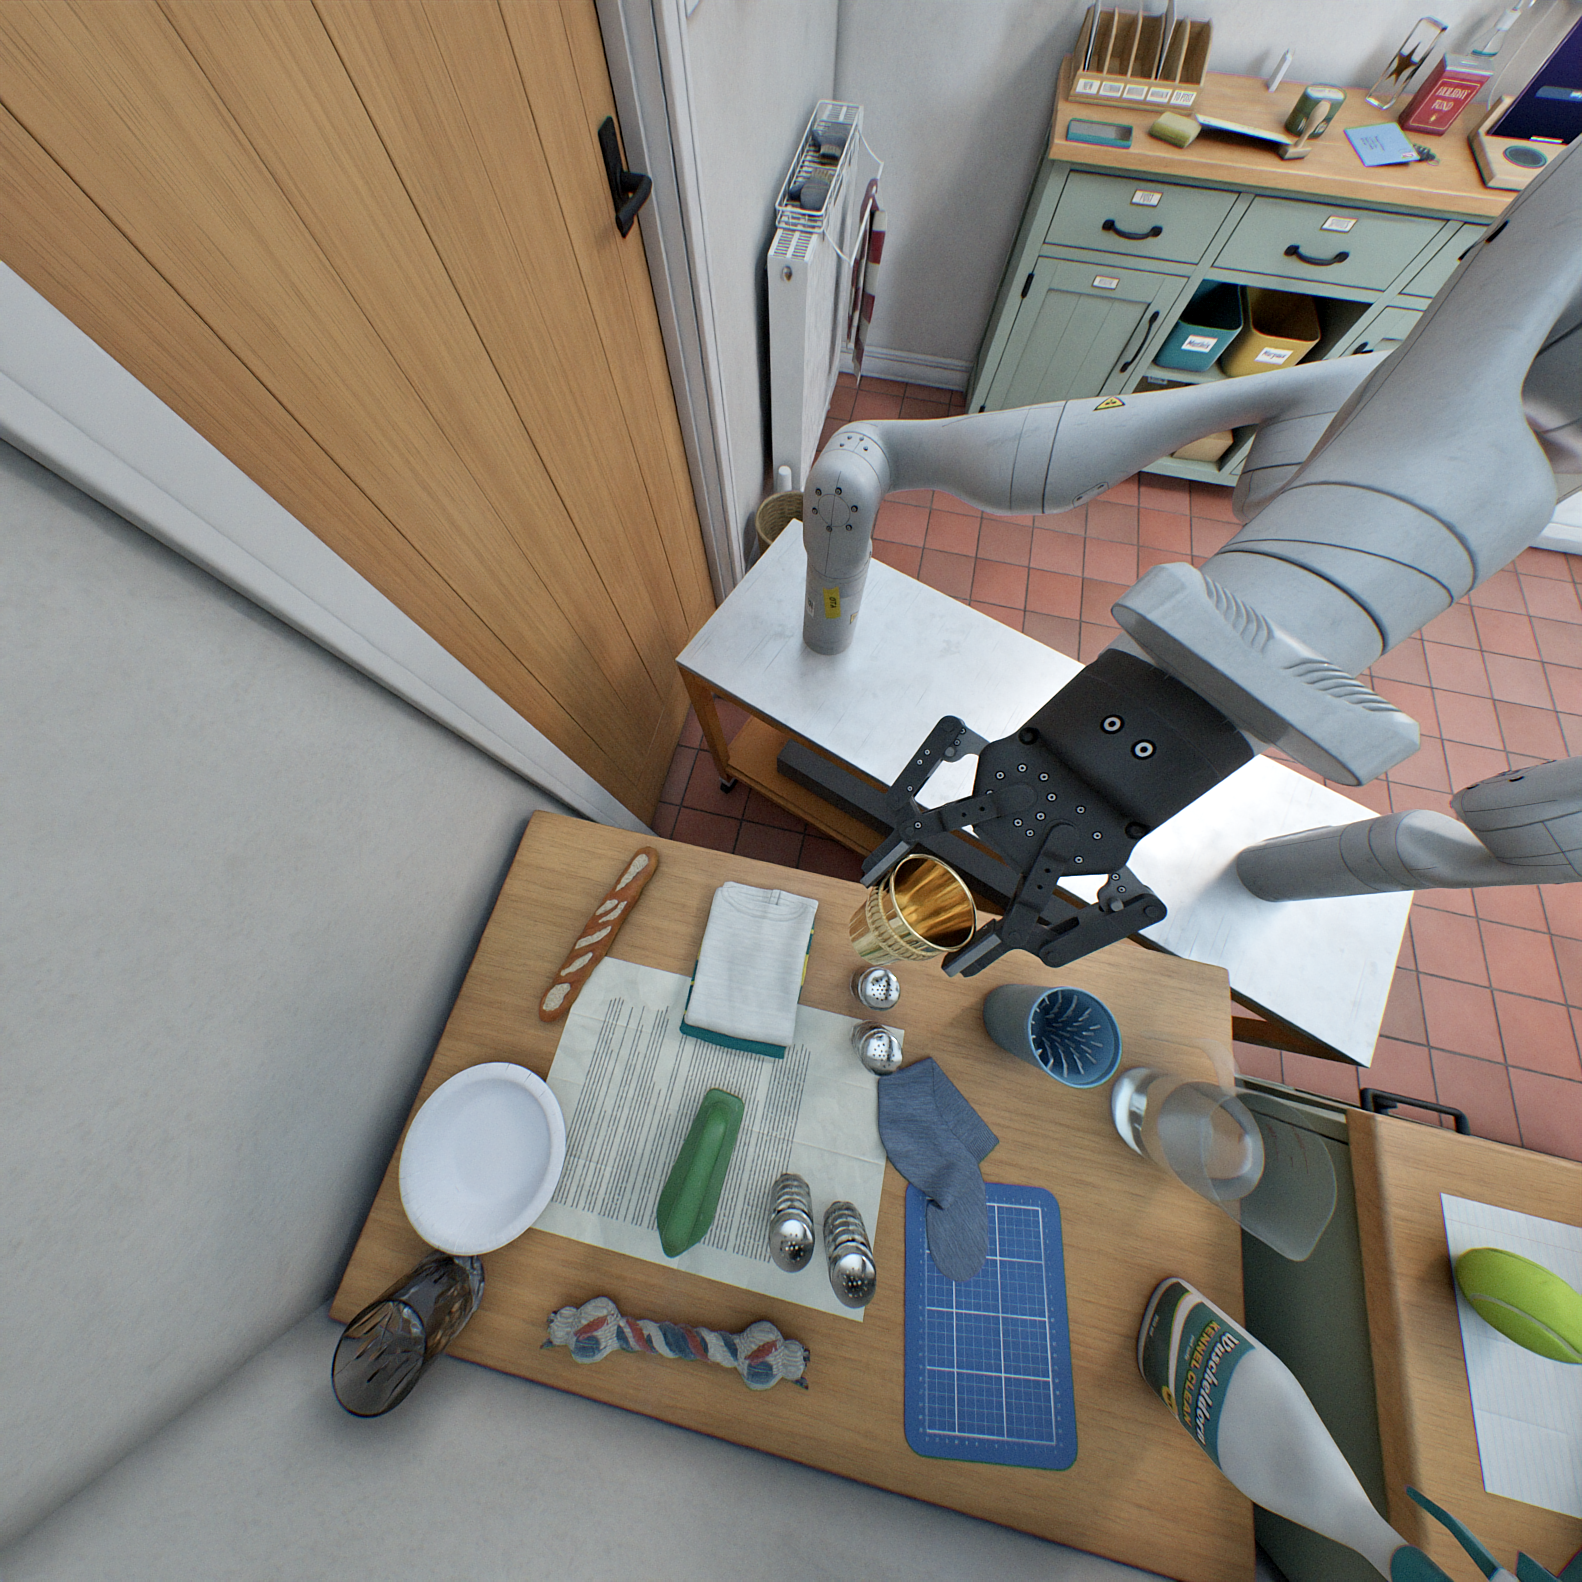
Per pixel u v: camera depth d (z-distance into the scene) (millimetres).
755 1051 568
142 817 298
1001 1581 422
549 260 601
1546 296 132
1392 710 132
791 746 1182
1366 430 161
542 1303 509
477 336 526
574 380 693
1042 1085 573
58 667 254
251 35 317
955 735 239
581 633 854
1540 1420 395
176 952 330
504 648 671
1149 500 1851
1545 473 140
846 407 1995
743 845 1433
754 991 575
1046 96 1339
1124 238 1242
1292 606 163
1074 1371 495
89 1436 342
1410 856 524
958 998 602
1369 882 570
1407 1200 440
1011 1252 522
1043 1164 549
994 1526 464
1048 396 1636
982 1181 540
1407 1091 1247
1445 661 1641
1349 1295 459
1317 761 146
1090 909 238
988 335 1733
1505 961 1346
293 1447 397
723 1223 530
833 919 630
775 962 587
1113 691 192
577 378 698
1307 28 1171
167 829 311
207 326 326
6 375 212
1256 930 694
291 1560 335
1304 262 1213
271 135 336
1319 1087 1249
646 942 620
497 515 608
